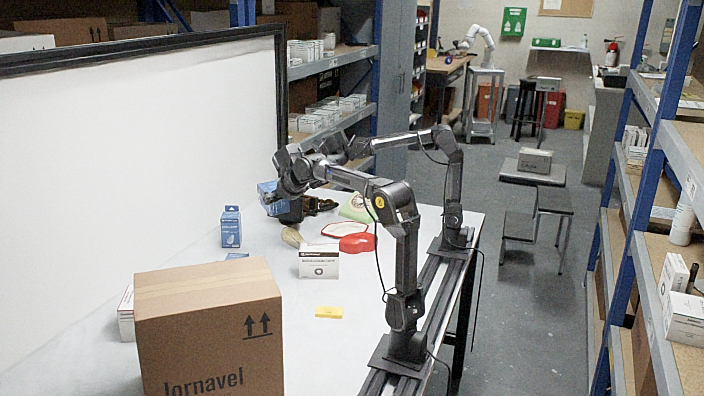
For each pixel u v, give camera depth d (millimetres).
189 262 1838
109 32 1920
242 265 1258
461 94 7787
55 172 1364
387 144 1751
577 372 2629
